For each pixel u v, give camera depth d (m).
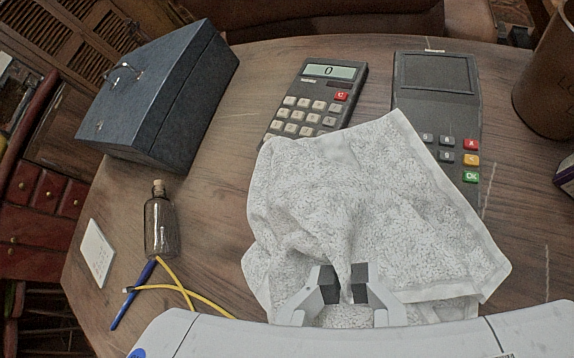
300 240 0.120
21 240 0.803
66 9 0.998
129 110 0.236
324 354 0.065
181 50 0.234
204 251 0.231
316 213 0.115
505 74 0.160
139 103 0.229
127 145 0.206
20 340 0.898
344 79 0.217
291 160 0.153
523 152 0.136
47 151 0.881
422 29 0.303
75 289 0.325
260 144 0.231
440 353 0.051
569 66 0.078
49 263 0.950
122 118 0.237
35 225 0.870
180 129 0.256
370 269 0.107
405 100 0.166
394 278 0.126
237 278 0.205
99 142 0.256
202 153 0.283
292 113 0.229
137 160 0.304
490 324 0.050
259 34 0.457
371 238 0.134
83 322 0.286
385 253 0.132
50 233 0.952
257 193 0.180
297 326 0.082
